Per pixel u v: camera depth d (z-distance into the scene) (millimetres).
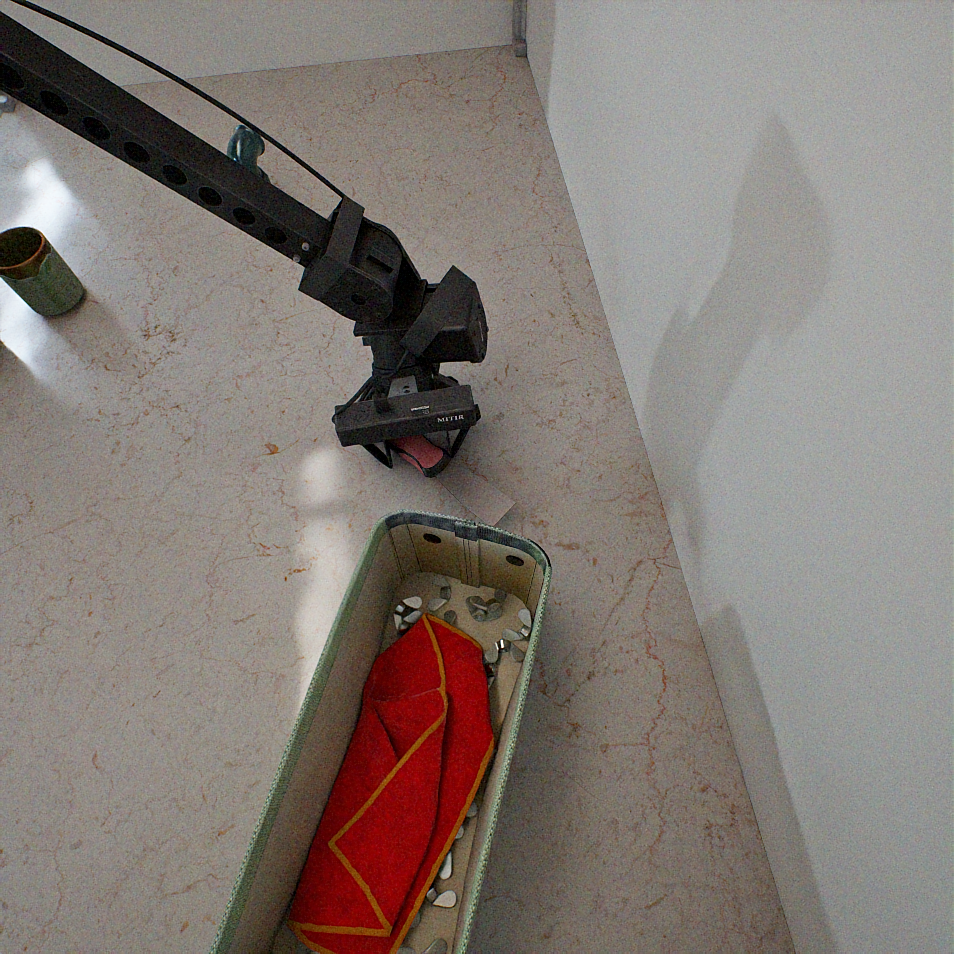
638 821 541
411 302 585
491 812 426
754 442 454
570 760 564
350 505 683
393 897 495
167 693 597
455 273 579
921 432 293
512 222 877
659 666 599
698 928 505
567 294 814
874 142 297
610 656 605
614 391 744
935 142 262
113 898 522
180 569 654
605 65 666
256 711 588
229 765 567
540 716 581
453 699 566
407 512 522
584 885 520
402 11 1005
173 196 916
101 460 715
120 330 802
